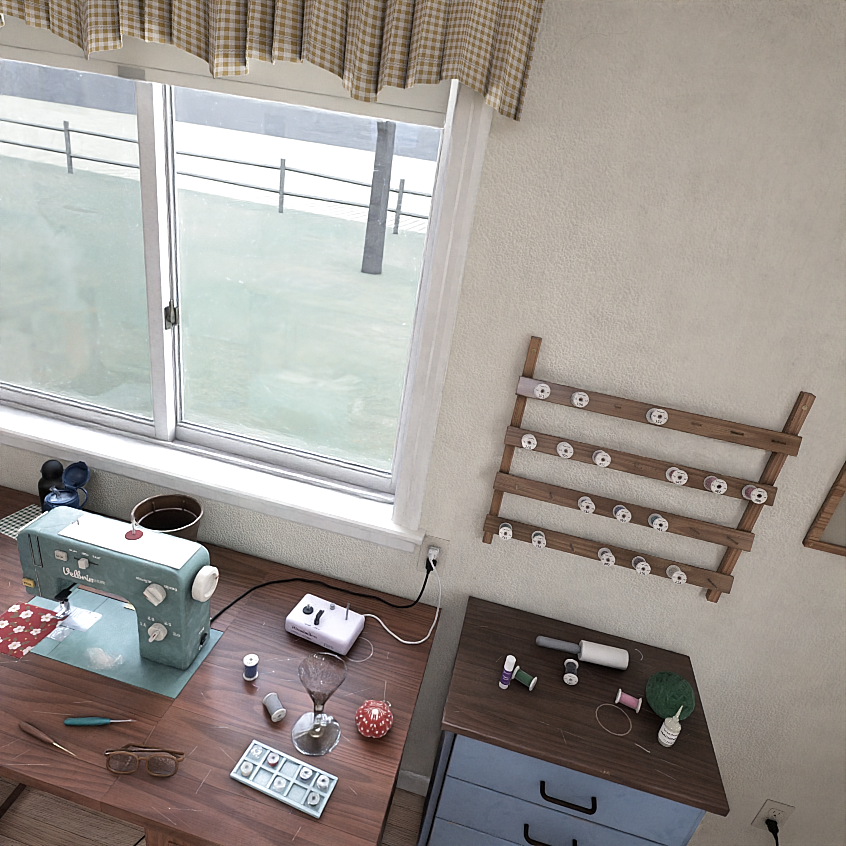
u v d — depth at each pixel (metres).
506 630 1.365
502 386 1.236
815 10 0.887
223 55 1.005
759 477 1.189
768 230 1.014
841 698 1.351
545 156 1.046
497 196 1.091
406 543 1.440
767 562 1.259
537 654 1.312
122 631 1.274
